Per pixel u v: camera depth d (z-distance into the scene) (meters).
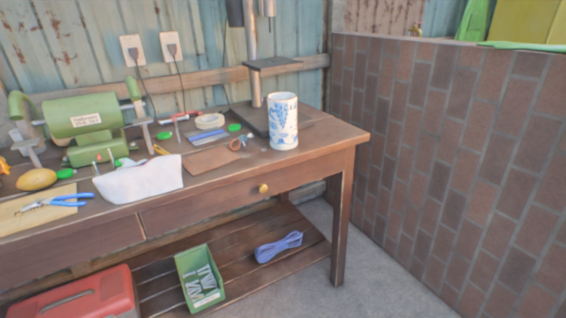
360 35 1.433
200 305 1.190
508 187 1.016
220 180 0.866
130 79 0.958
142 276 1.376
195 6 1.292
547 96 0.856
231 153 0.990
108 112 0.936
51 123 0.875
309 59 1.629
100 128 0.956
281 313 1.396
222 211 0.949
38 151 1.054
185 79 1.354
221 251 1.502
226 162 0.935
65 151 1.074
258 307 1.428
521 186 0.979
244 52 1.490
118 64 1.248
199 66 1.407
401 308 1.393
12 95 0.833
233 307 1.434
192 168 0.909
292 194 1.987
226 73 1.435
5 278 0.713
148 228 0.845
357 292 1.479
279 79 1.636
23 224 0.704
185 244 1.549
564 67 0.806
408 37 1.276
